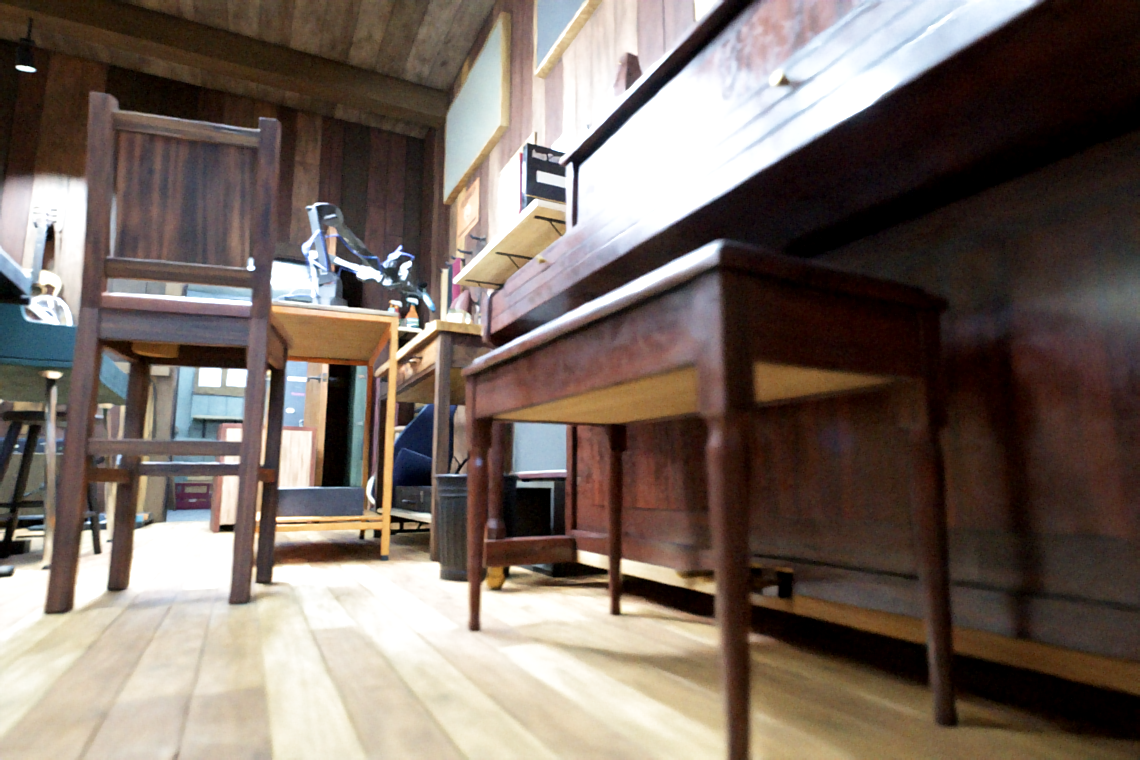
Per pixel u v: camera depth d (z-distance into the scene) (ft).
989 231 2.654
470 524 3.939
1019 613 2.420
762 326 2.103
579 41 9.657
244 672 3.034
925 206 3.026
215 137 4.991
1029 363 2.474
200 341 4.907
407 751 2.135
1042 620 2.349
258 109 16.938
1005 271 2.576
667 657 3.276
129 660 3.248
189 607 4.637
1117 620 2.150
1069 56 1.960
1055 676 2.946
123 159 4.821
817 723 2.374
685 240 3.448
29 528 12.279
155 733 2.296
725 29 4.349
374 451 15.480
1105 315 2.262
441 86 16.411
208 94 16.429
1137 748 2.148
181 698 2.669
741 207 3.036
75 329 7.037
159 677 2.960
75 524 4.503
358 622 4.120
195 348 5.889
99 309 4.728
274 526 5.834
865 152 2.530
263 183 5.052
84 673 3.027
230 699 2.655
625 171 5.386
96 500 8.129
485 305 5.694
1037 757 2.078
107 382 8.288
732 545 1.943
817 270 2.212
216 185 5.003
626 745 2.179
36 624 4.091
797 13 3.721
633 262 3.791
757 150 2.703
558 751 2.132
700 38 4.537
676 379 2.582
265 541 5.791
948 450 2.737
